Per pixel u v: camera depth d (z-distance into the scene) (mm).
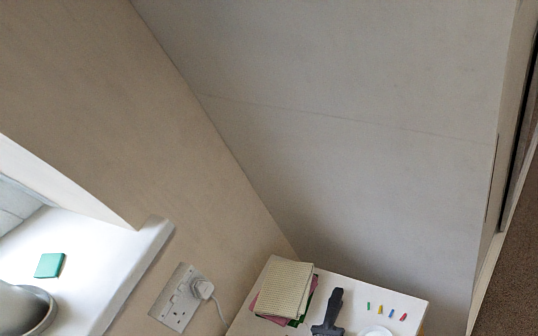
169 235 826
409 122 639
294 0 532
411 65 544
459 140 634
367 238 1035
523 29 858
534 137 1941
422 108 604
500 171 1293
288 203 1030
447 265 1003
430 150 677
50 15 609
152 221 760
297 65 617
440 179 732
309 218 1059
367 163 770
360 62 570
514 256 1895
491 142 614
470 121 593
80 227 776
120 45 663
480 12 456
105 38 648
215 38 638
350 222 995
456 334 1424
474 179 700
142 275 793
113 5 657
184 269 864
